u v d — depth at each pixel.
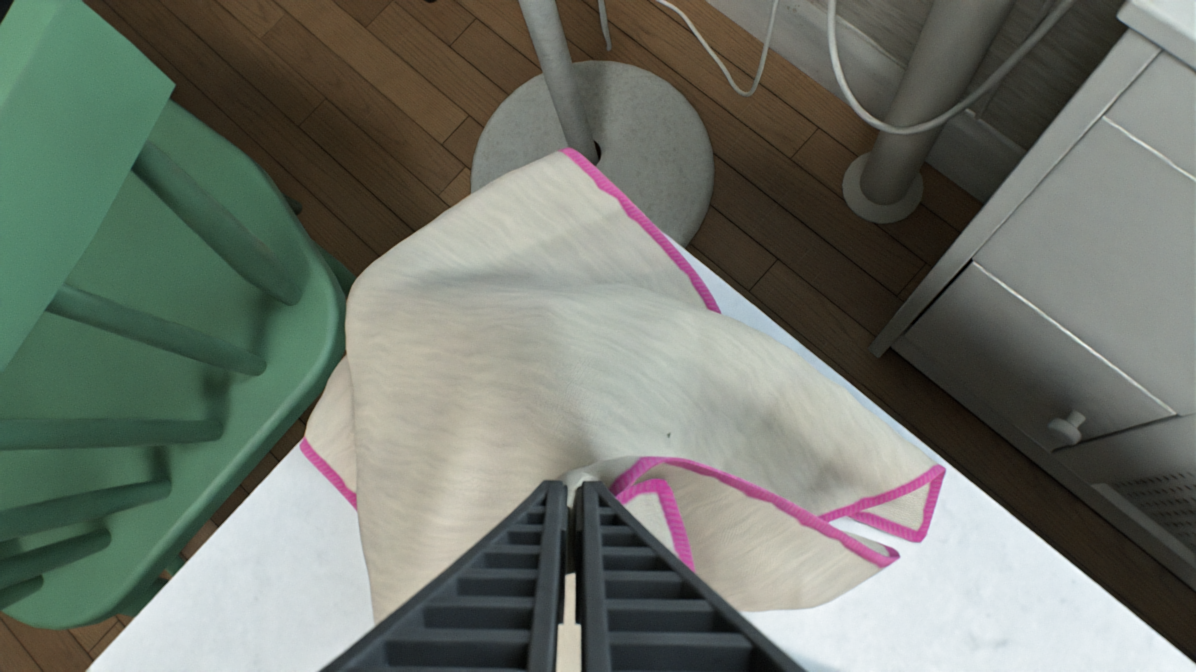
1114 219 0.551
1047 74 0.883
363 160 1.269
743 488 0.206
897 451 0.275
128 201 0.780
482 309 0.263
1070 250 0.614
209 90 1.327
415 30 1.303
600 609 0.121
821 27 1.094
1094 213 0.561
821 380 0.268
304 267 0.745
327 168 1.274
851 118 1.188
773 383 0.261
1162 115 0.456
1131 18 0.406
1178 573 0.949
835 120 1.191
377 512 0.281
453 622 0.122
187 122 0.790
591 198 0.314
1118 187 0.525
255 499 0.311
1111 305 0.631
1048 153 0.547
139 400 0.739
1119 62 0.449
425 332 0.274
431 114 1.271
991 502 0.279
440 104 1.272
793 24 1.133
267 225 0.758
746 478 0.278
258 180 0.769
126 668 0.304
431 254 0.310
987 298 0.764
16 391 0.755
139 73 0.375
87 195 0.375
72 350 0.757
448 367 0.265
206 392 0.733
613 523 0.163
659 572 0.135
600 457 0.230
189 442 0.664
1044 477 1.063
